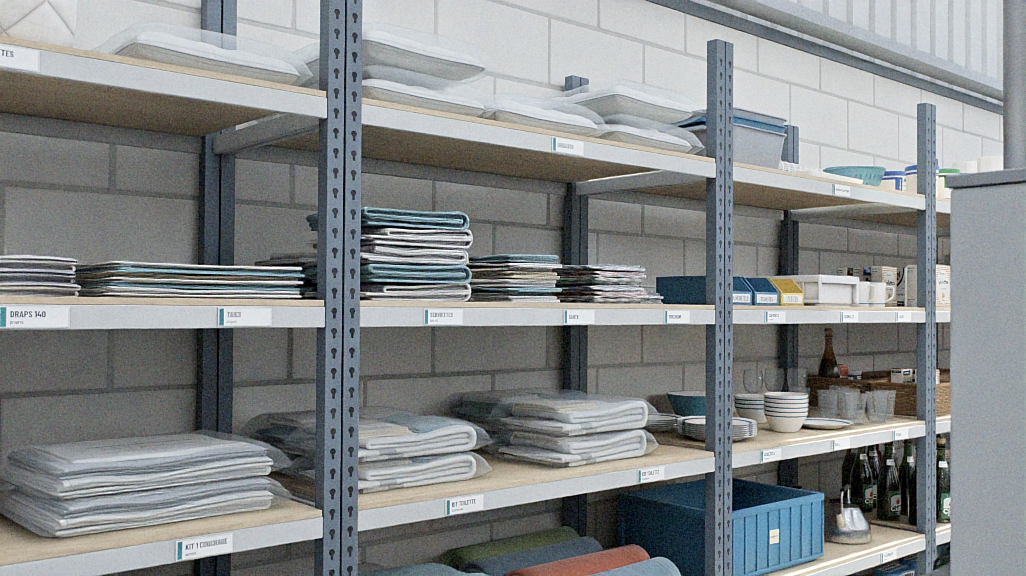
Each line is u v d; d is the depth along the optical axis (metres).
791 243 3.878
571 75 3.082
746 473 3.764
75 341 2.141
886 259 4.488
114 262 1.639
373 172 2.610
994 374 0.713
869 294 3.394
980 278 0.722
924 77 4.848
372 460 2.030
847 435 3.088
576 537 2.946
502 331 2.954
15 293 1.590
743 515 2.804
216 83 1.712
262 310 1.763
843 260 4.242
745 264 3.771
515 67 2.996
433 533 2.779
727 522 2.667
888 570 3.692
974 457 0.723
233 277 1.793
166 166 2.278
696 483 3.273
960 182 0.732
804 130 4.048
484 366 2.905
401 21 2.718
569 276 2.459
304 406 2.510
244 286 1.807
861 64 4.344
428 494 2.010
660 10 3.448
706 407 2.661
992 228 0.716
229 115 2.038
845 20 4.402
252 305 1.756
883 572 3.664
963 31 5.138
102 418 2.177
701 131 2.878
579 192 3.072
